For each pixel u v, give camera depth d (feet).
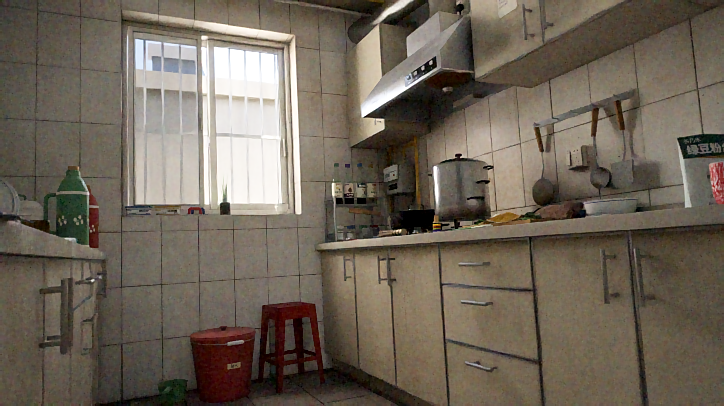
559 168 6.922
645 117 5.759
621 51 6.037
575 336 4.431
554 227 4.481
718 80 5.041
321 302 10.341
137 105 9.639
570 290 4.479
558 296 4.606
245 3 10.320
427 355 6.662
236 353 8.348
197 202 9.928
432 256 6.539
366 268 8.388
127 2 9.325
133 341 8.768
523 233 4.837
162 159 9.734
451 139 9.261
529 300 4.943
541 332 4.800
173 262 9.189
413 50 8.604
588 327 4.304
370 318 8.256
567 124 6.794
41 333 2.962
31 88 8.509
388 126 9.476
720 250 3.334
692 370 3.505
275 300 9.930
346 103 11.086
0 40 8.388
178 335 9.093
